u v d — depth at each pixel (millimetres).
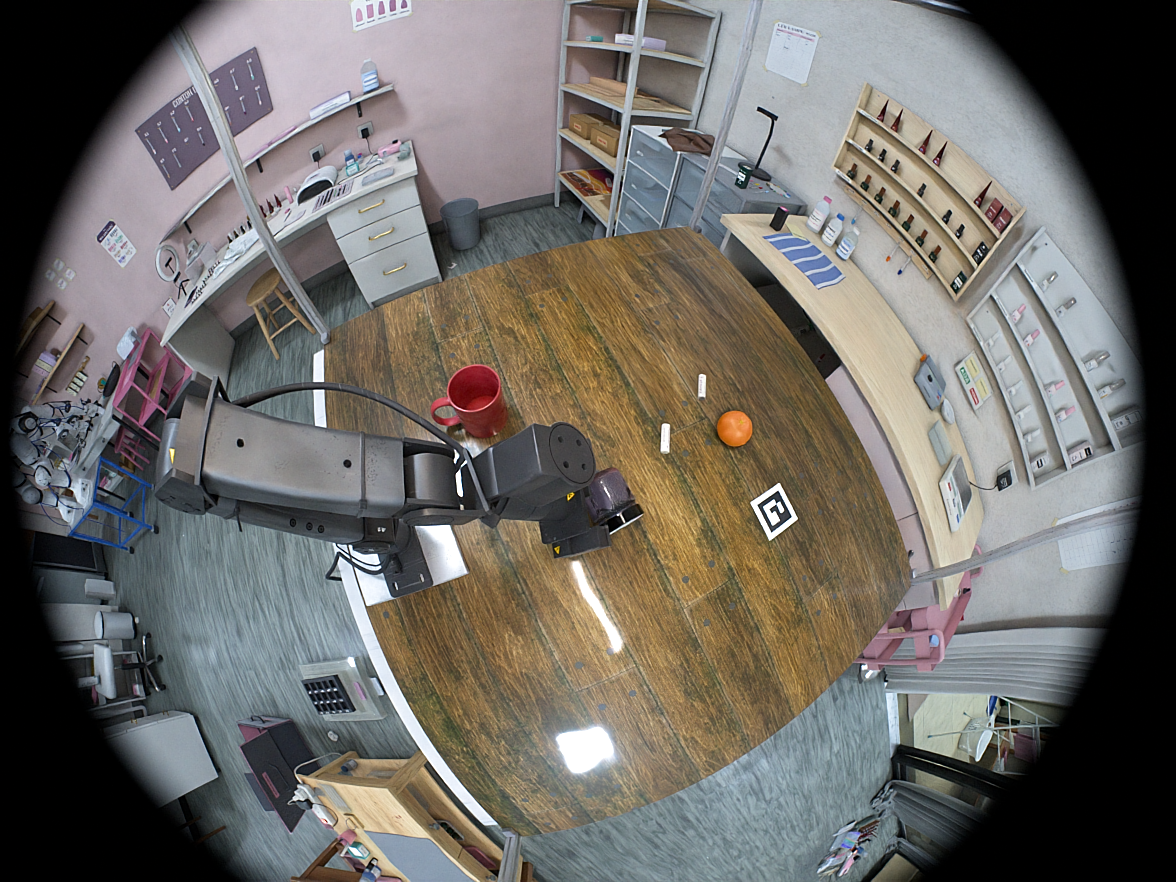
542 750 362
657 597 480
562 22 841
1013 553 161
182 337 909
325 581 1104
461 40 794
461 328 662
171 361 1148
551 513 368
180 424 113
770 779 757
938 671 513
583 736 377
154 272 583
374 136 1146
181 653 569
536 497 300
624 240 810
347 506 215
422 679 398
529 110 1426
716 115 1013
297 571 1096
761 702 396
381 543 356
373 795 408
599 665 432
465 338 652
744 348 686
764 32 428
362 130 1040
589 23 874
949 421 583
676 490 552
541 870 475
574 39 987
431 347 640
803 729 885
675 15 636
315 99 678
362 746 774
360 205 1102
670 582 490
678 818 694
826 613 461
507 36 864
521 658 431
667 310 712
